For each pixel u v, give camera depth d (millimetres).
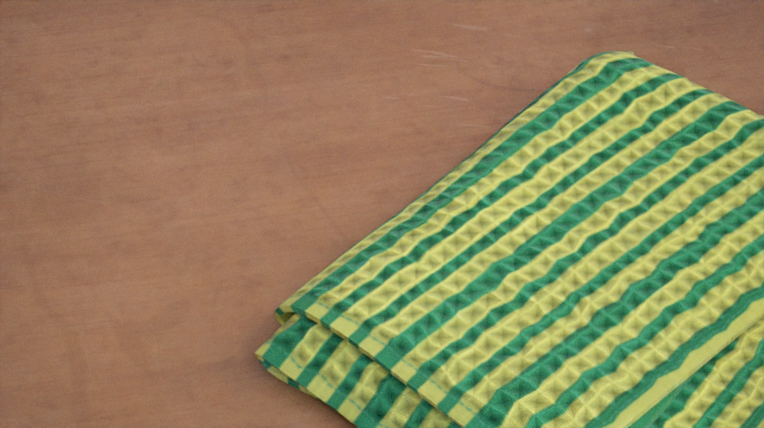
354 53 782
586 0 804
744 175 705
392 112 758
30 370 670
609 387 641
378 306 662
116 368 671
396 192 729
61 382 667
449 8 801
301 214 721
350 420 651
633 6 802
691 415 641
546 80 771
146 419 656
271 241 712
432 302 663
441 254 678
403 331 654
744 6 802
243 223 718
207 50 782
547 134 718
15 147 744
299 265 704
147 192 728
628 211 693
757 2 804
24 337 680
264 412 658
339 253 708
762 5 803
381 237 689
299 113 758
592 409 635
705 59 780
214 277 700
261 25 793
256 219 719
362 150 744
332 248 709
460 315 660
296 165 738
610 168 708
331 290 670
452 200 698
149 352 676
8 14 797
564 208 694
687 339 655
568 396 637
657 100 729
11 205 723
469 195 698
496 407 635
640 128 721
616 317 659
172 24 793
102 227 716
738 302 667
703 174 706
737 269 676
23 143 746
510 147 714
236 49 783
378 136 749
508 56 781
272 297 693
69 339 680
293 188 730
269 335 681
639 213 692
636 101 729
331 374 657
